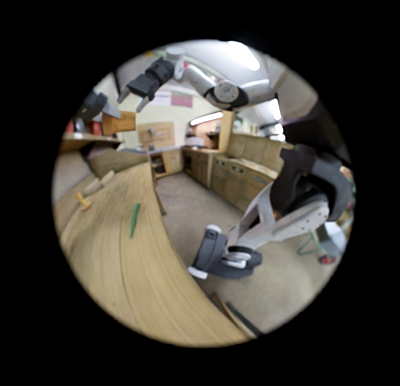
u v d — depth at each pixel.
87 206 0.147
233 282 0.491
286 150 0.108
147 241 0.133
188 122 2.150
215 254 0.643
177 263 0.109
